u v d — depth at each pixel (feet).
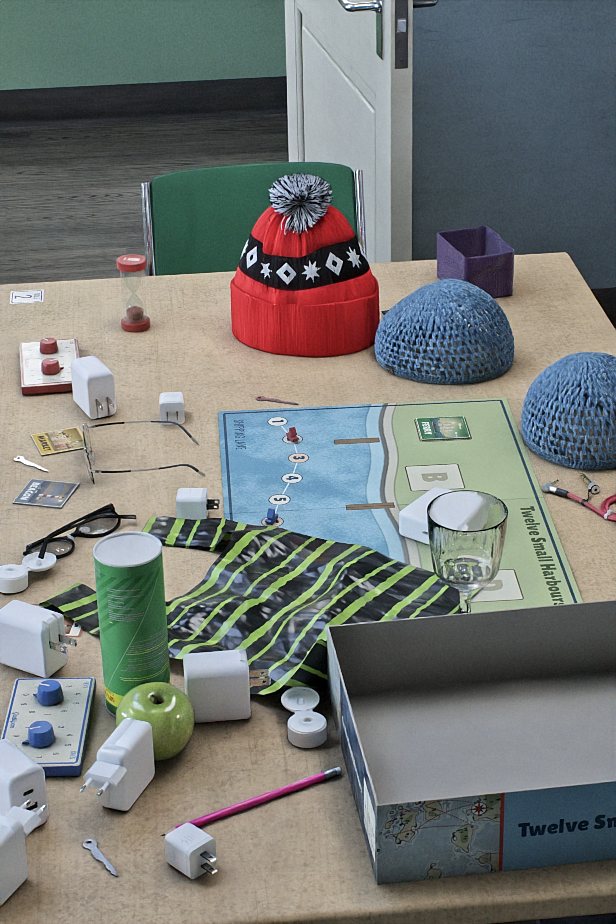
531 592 6.858
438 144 14.360
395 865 5.444
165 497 7.571
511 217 14.685
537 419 7.782
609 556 7.090
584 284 9.460
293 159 14.074
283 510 7.440
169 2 19.804
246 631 6.633
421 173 14.449
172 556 7.156
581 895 5.424
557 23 14.038
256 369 8.640
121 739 5.762
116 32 19.886
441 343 8.856
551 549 7.129
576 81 14.252
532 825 5.448
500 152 14.440
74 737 6.048
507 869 5.507
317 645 6.198
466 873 5.493
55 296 9.462
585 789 5.416
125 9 19.789
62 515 7.457
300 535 7.236
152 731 5.894
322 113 12.957
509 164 14.490
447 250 9.396
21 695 6.263
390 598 6.798
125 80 20.123
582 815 5.457
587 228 14.792
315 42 12.937
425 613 6.701
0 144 19.670
